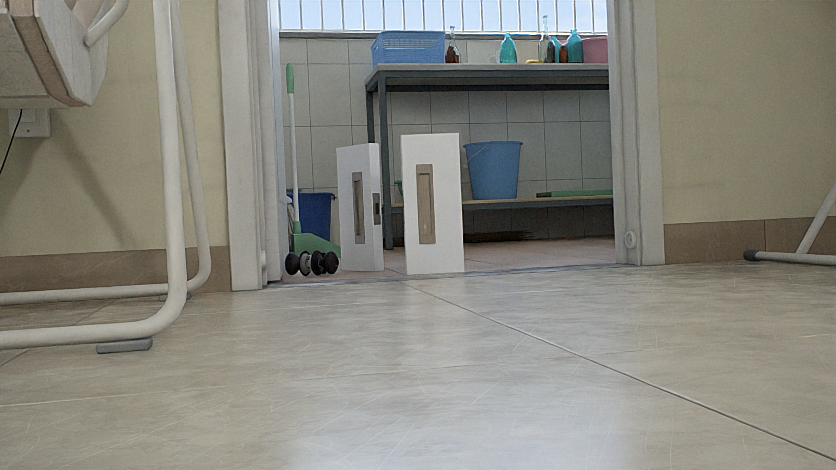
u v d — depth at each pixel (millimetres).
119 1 1207
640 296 1252
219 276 1659
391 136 3790
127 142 1624
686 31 1898
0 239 1574
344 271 2139
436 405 596
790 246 1959
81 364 846
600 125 4027
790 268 1641
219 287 1660
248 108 1664
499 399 606
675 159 1896
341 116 3737
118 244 1622
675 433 497
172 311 941
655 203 1873
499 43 3903
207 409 615
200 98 1654
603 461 448
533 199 3528
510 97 3920
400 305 1271
